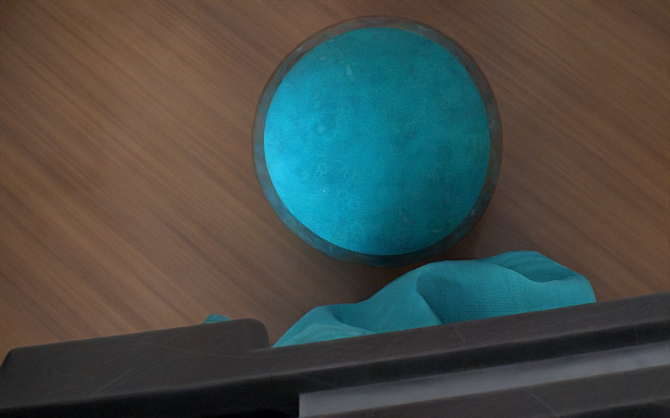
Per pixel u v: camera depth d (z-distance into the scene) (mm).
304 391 138
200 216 395
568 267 389
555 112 405
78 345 150
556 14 415
